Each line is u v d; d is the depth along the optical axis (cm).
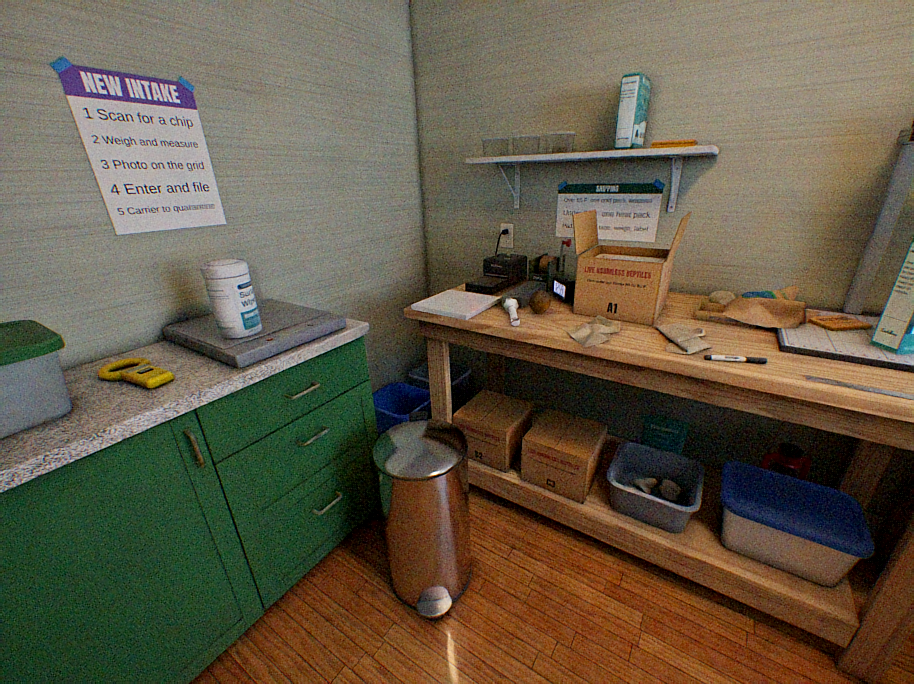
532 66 160.7
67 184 99.2
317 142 154.5
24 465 69.3
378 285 197.4
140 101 107.7
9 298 94.7
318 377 123.4
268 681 114.8
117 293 111.7
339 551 154.6
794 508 119.5
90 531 81.5
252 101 131.8
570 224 174.0
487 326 129.1
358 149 171.4
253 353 103.4
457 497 120.3
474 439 167.9
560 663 117.5
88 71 98.3
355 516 150.4
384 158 184.7
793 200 131.9
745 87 128.7
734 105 131.7
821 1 113.9
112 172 105.7
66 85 95.7
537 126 167.6
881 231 116.0
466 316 132.8
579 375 197.5
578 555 150.7
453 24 171.9
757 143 131.8
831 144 122.7
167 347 116.7
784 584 117.9
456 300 148.4
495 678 114.3
